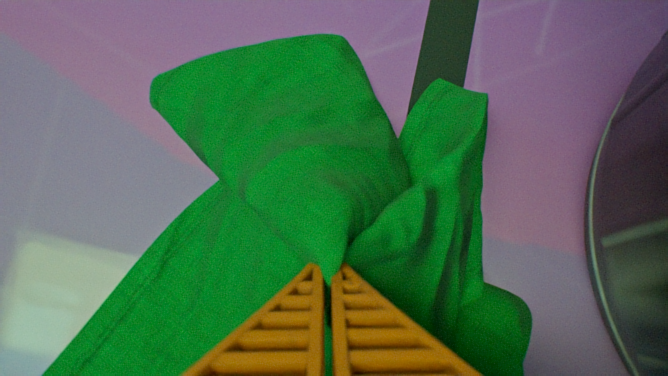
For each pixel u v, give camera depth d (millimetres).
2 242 202
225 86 194
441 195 158
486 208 214
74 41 223
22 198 206
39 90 217
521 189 217
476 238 201
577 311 206
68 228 204
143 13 228
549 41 234
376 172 167
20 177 208
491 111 225
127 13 227
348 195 140
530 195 217
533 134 223
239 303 182
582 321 205
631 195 162
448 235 166
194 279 196
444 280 176
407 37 231
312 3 233
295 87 193
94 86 219
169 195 209
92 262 201
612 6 240
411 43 231
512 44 233
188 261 199
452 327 186
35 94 216
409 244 153
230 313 184
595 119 226
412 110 219
